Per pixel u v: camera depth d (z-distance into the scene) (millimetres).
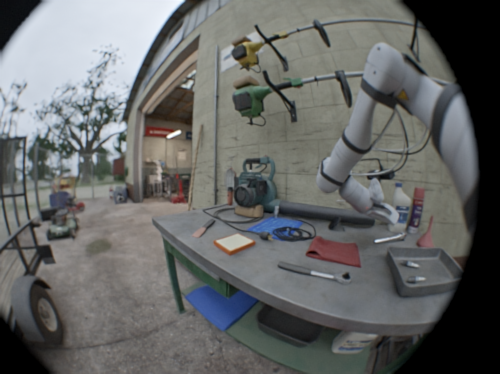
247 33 885
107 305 636
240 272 317
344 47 406
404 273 114
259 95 677
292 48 661
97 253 1298
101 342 295
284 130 830
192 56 1906
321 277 250
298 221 659
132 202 4350
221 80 1181
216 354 437
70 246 1215
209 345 505
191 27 1586
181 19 1941
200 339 549
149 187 6249
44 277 488
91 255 1215
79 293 606
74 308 431
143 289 948
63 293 494
